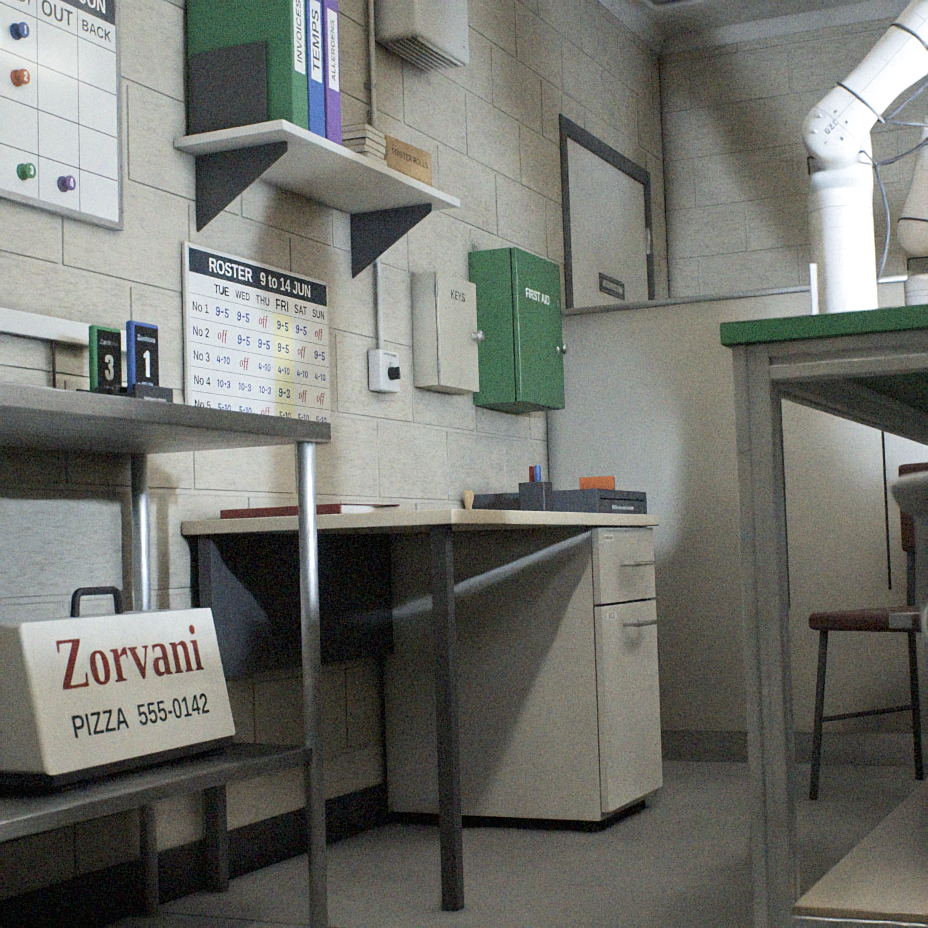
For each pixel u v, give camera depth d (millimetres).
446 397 4259
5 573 2632
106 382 2719
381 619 3758
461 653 3728
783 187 6011
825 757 4703
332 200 3654
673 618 4713
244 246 3370
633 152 5876
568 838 3523
